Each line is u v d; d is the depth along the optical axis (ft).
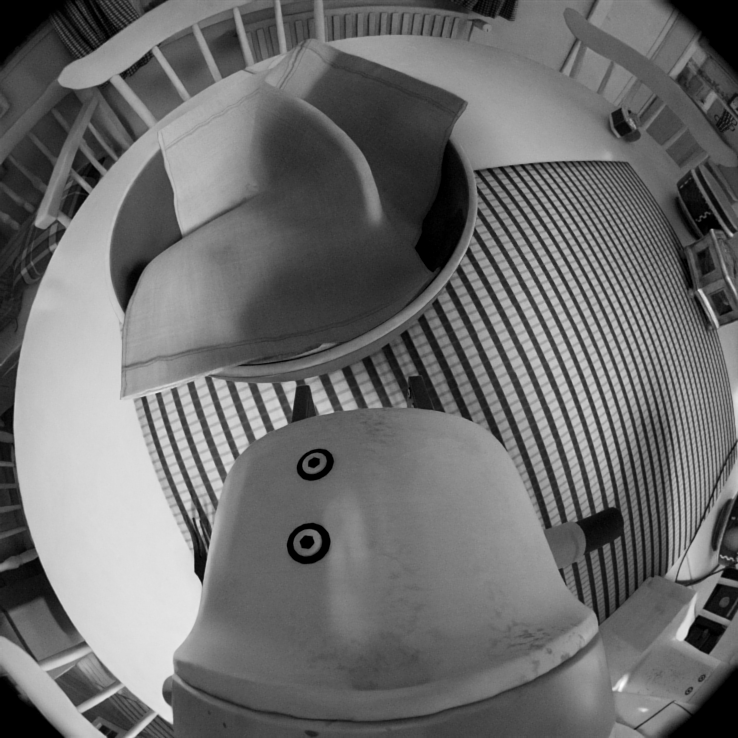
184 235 0.658
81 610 0.494
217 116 0.549
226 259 0.486
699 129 0.690
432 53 0.924
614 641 0.428
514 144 0.802
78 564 0.536
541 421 0.648
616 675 0.300
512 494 0.166
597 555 0.588
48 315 0.668
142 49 0.628
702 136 0.713
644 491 0.617
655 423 0.652
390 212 0.576
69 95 0.991
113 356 0.652
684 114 0.724
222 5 0.668
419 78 0.861
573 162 0.800
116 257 0.477
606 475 0.627
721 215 0.530
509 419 0.647
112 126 1.603
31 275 1.466
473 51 0.961
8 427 2.817
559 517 0.610
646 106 2.623
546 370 0.668
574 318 0.693
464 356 0.668
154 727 1.696
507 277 0.702
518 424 0.646
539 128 0.835
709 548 0.558
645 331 0.698
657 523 0.596
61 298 0.678
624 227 0.762
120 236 0.492
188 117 0.495
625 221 0.768
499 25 1.787
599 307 0.702
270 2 1.225
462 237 0.465
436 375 0.660
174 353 0.417
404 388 0.654
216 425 0.628
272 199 0.532
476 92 0.859
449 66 0.899
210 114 0.531
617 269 0.728
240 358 0.425
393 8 1.534
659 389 0.669
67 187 1.467
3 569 0.701
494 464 0.181
